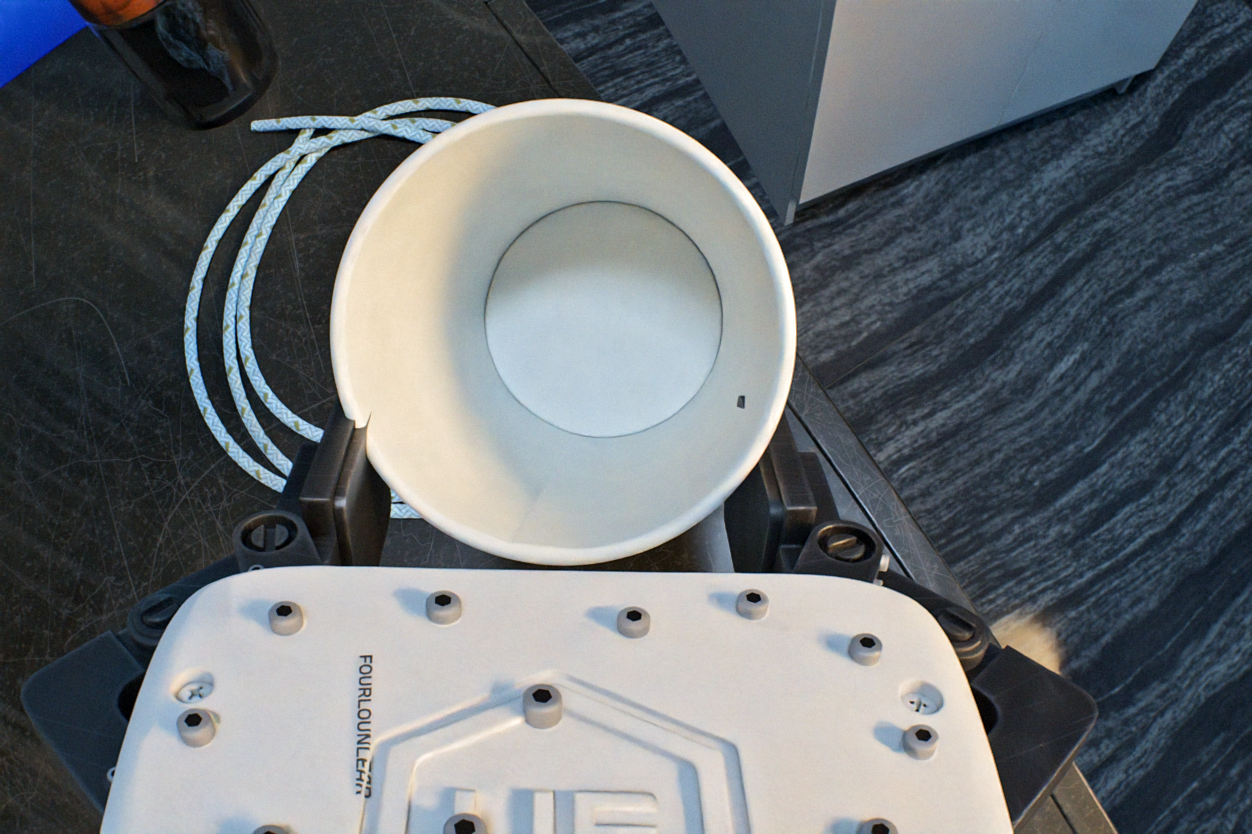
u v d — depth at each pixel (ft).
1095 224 4.105
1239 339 3.916
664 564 1.204
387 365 0.613
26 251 1.399
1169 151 4.178
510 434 0.736
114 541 1.262
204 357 1.320
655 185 0.665
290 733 0.316
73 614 1.239
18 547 1.271
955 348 4.008
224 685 0.333
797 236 4.183
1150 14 3.372
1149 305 3.990
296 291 1.334
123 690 0.411
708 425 0.674
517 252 0.785
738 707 0.339
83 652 0.425
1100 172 4.169
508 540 0.567
